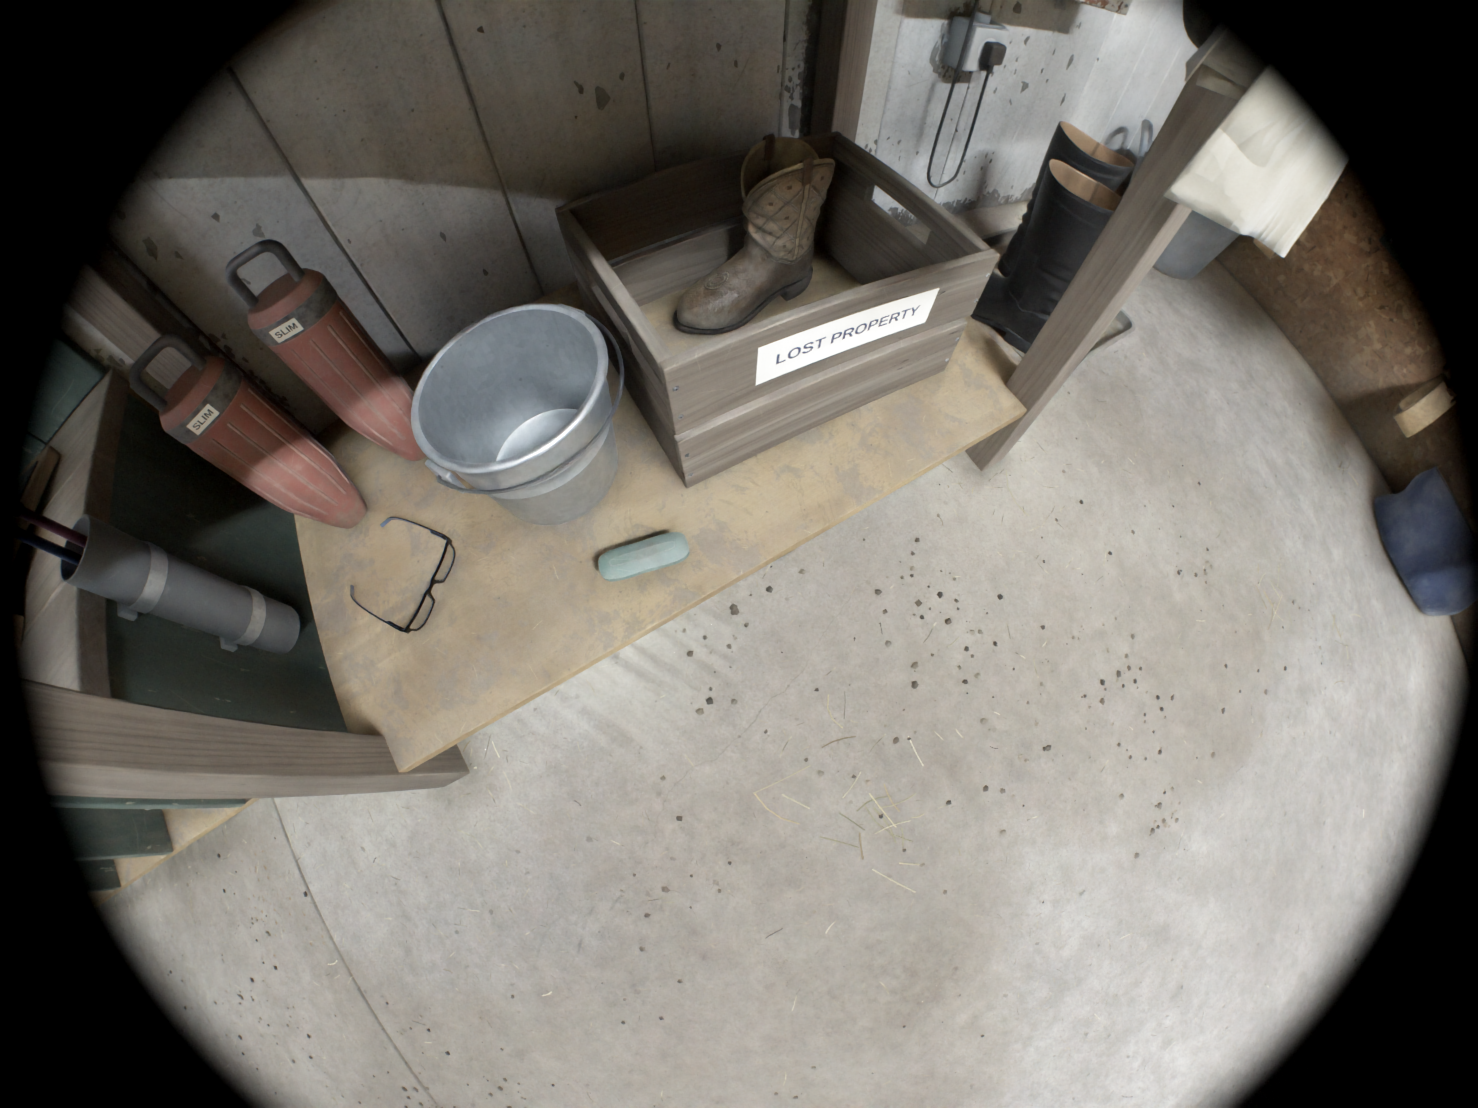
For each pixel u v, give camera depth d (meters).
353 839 0.588
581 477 0.487
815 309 0.402
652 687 0.672
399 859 0.584
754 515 0.561
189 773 0.210
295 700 0.490
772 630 0.696
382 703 0.492
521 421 0.576
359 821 0.598
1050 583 0.718
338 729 0.548
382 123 0.338
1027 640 0.692
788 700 0.668
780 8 0.418
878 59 0.538
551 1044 0.508
